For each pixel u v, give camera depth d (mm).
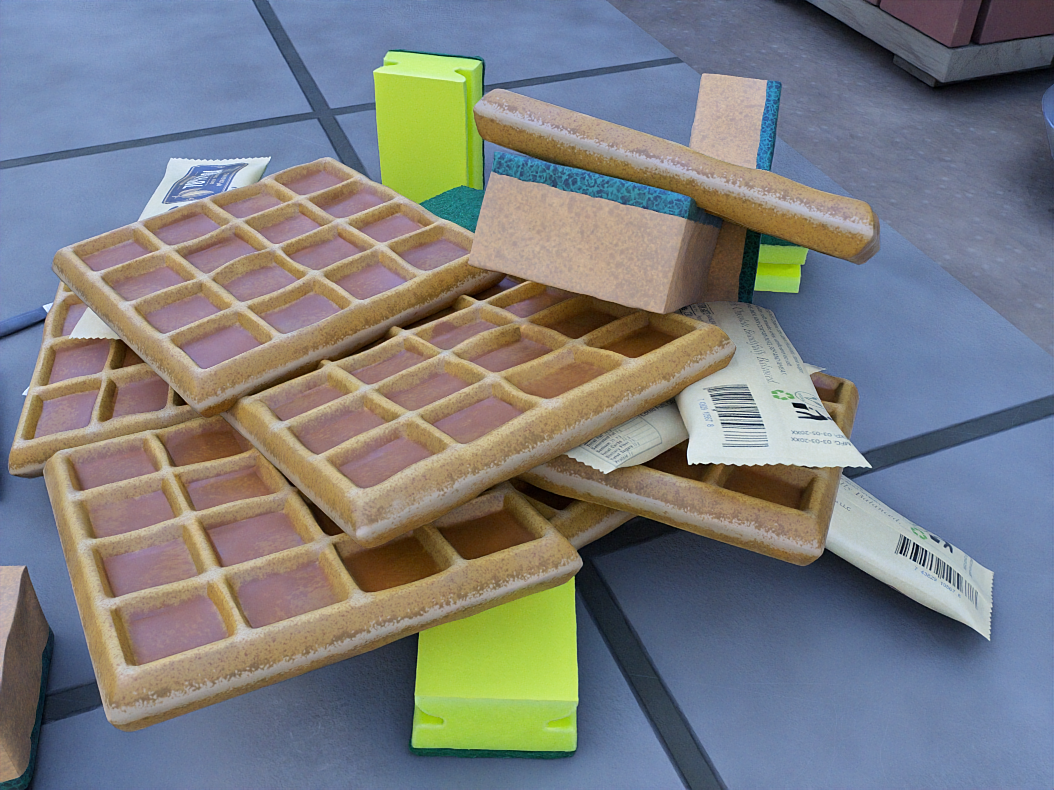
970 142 831
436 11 1014
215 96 860
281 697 427
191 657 310
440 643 396
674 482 389
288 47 940
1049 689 436
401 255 500
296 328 451
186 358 425
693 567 484
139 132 808
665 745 413
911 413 570
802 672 441
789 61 947
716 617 462
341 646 330
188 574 359
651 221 380
